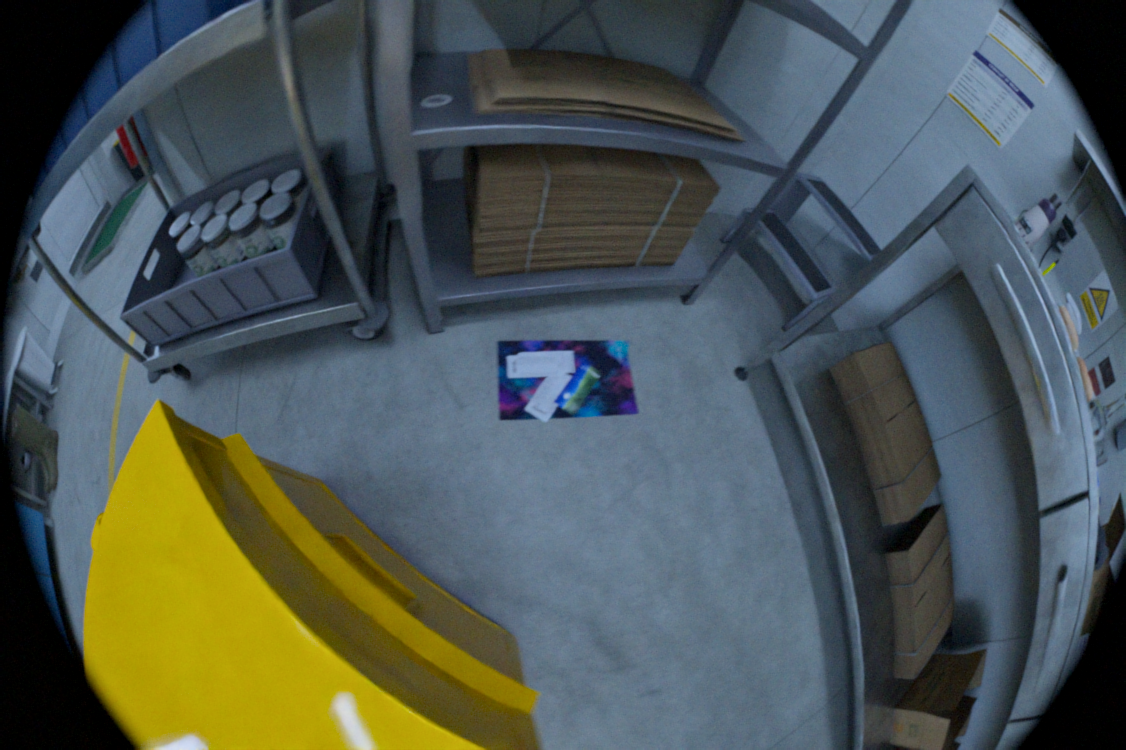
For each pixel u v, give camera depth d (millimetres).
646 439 881
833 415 819
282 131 558
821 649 704
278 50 166
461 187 931
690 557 775
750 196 1333
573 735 532
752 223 766
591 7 534
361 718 157
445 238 837
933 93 483
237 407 657
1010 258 233
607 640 657
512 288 813
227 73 304
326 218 425
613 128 479
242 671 134
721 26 586
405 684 218
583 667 619
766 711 602
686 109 539
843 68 669
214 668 118
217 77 292
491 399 838
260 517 283
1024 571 341
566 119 464
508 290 809
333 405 738
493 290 800
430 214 863
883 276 1019
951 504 768
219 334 534
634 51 676
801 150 544
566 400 877
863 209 1020
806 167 1178
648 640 670
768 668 667
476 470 762
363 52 449
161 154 326
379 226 820
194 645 119
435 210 872
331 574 313
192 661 107
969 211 290
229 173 557
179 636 113
